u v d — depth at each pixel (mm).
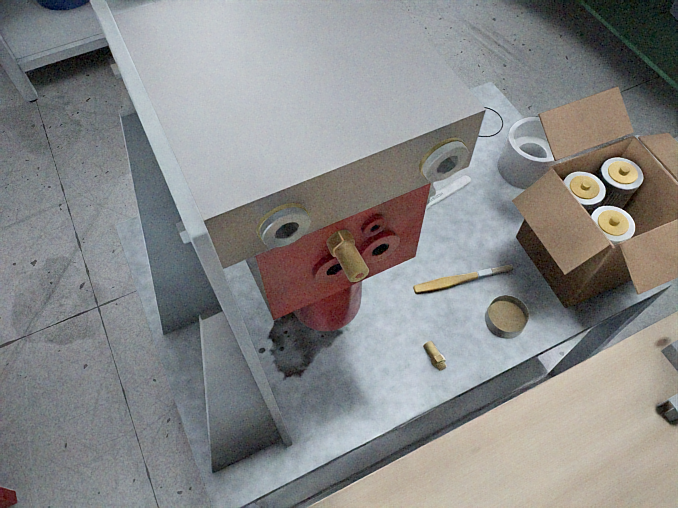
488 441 781
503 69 2359
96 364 1730
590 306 1024
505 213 1128
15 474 1572
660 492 746
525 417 797
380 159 426
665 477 755
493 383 1519
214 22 492
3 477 1568
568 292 991
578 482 753
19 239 1962
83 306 1830
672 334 857
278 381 960
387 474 761
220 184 403
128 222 1127
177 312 963
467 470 762
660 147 937
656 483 751
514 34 2468
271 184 403
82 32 2234
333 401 942
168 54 472
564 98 2271
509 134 1114
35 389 1693
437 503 742
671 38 2178
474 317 1015
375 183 450
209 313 478
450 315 1018
